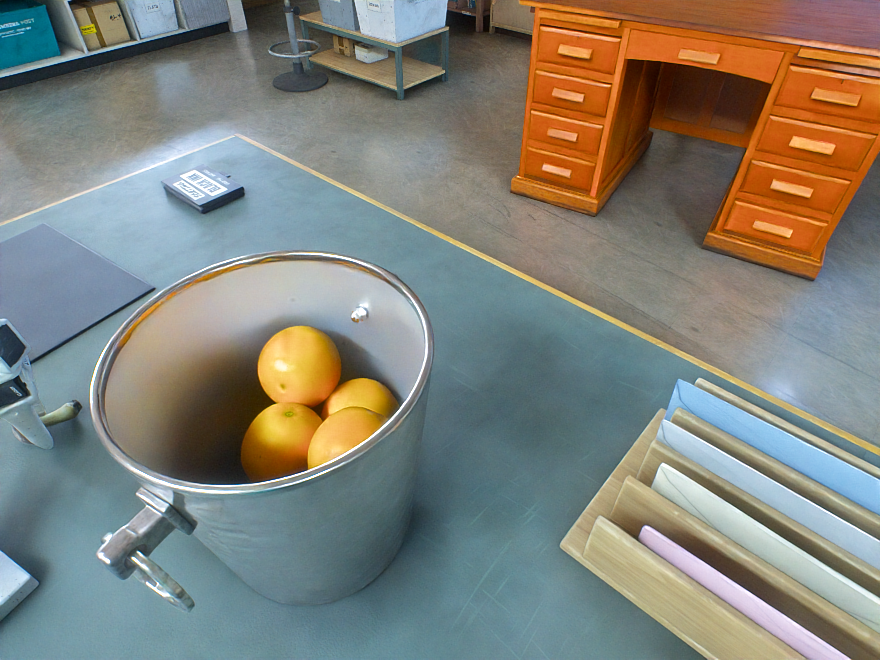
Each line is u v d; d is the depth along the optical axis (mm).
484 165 2668
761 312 1882
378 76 3365
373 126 3003
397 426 307
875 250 2139
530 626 427
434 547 473
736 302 1921
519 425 566
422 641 420
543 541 476
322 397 428
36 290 725
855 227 2256
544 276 2035
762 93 2389
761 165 1883
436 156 2740
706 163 2668
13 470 531
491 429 562
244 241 810
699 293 1958
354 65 3512
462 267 761
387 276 401
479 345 650
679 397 483
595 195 2283
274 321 457
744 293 1956
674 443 453
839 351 1746
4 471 530
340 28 3285
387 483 344
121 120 3084
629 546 401
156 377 393
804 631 331
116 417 337
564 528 485
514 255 2131
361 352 471
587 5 1902
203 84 3479
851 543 387
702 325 1837
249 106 3217
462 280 740
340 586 415
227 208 877
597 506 489
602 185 2325
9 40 3366
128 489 515
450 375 616
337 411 386
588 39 1939
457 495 509
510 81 3482
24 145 2861
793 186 1857
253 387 482
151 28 3878
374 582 452
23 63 3477
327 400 439
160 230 833
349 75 3460
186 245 804
